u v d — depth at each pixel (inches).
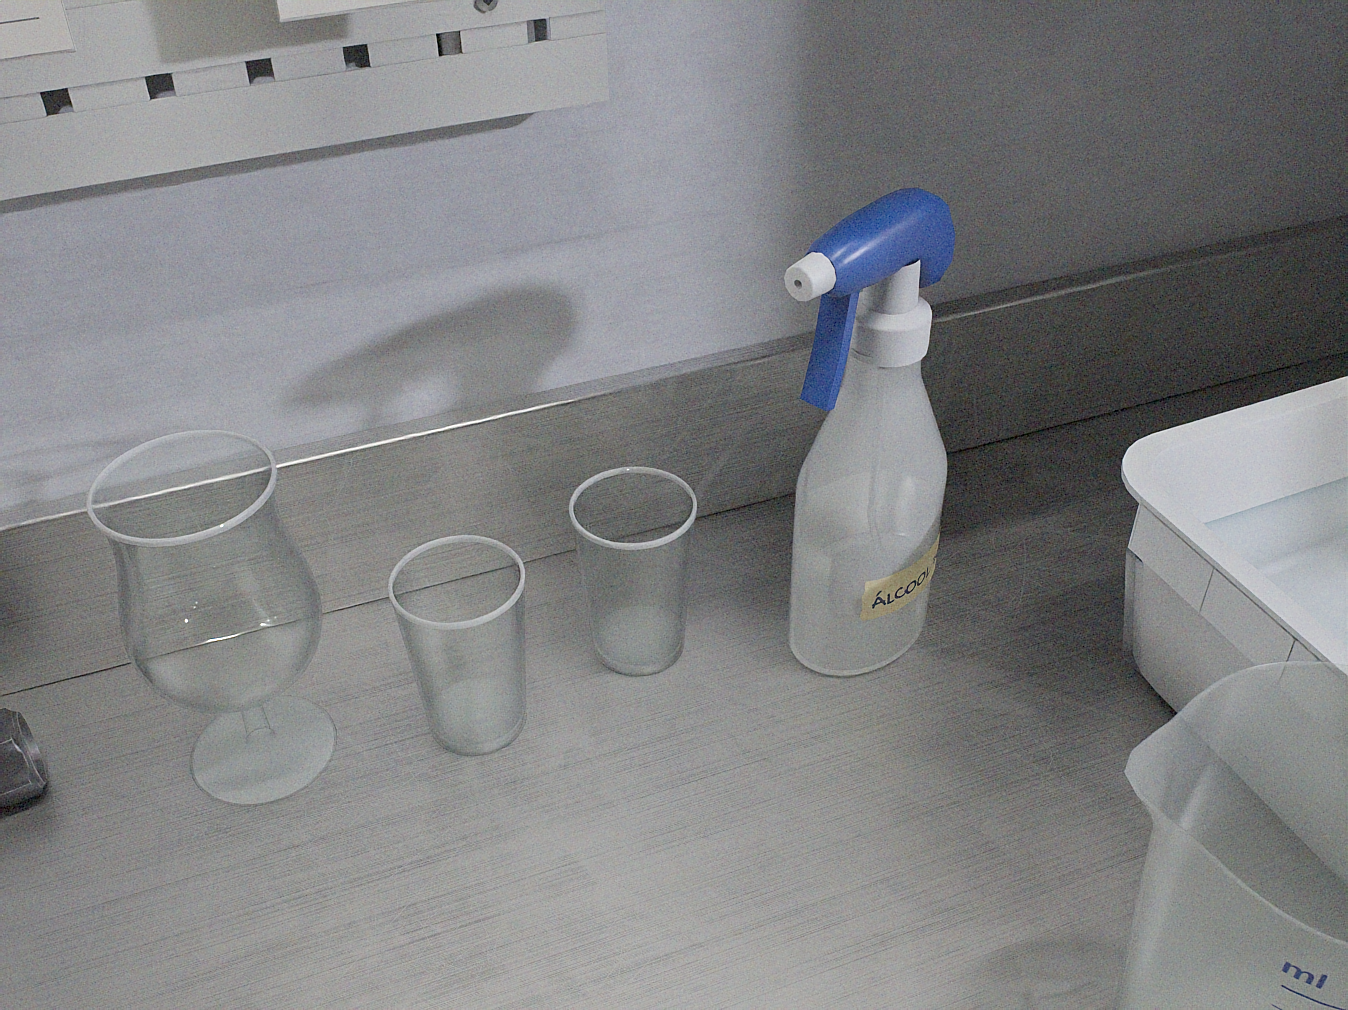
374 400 25.88
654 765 24.39
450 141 23.38
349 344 24.98
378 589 27.84
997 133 27.54
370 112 21.36
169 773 24.42
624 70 23.78
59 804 23.88
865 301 22.26
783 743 24.75
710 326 27.77
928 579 25.76
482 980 20.98
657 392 27.48
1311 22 28.84
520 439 26.91
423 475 26.56
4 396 23.11
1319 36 29.16
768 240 27.04
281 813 23.65
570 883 22.39
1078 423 32.69
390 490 26.48
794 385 28.71
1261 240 31.73
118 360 23.50
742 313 27.87
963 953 21.20
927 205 21.33
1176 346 32.43
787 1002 20.59
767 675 26.13
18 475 24.07
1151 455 23.68
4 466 23.87
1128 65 27.74
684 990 20.78
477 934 21.64
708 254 26.71
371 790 24.04
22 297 22.23
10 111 19.42
